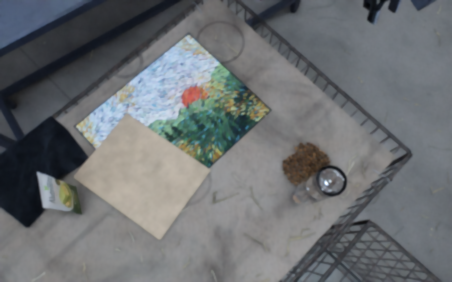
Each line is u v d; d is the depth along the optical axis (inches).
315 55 75.91
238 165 37.59
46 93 72.68
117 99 39.28
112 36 70.84
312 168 37.27
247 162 37.69
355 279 63.62
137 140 37.95
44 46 75.46
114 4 78.42
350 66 75.36
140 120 38.69
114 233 35.57
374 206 67.72
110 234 35.54
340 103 73.12
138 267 34.77
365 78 74.69
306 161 37.54
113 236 35.50
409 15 78.87
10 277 34.35
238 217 36.18
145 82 39.87
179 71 40.28
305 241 35.66
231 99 39.49
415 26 78.16
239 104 39.35
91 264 34.77
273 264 35.04
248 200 36.64
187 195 36.50
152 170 37.13
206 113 39.02
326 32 77.42
